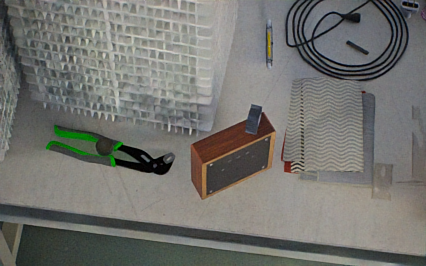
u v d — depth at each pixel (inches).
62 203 79.42
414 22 86.41
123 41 71.62
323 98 82.17
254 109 74.36
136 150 80.90
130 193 79.80
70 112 82.64
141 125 81.81
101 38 71.65
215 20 69.36
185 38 70.34
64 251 108.34
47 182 80.13
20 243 108.67
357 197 79.79
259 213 79.19
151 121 80.81
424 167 80.88
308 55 84.73
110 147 80.15
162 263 107.89
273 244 79.46
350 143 80.56
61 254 108.21
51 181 80.17
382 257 79.00
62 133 81.11
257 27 86.03
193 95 77.16
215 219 78.97
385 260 79.44
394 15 86.68
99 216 79.05
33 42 74.64
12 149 81.28
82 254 108.23
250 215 79.12
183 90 75.87
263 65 84.52
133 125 82.19
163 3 66.87
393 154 81.32
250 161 77.91
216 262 107.97
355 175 79.74
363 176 79.77
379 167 80.84
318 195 79.83
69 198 79.59
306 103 82.28
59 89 79.20
